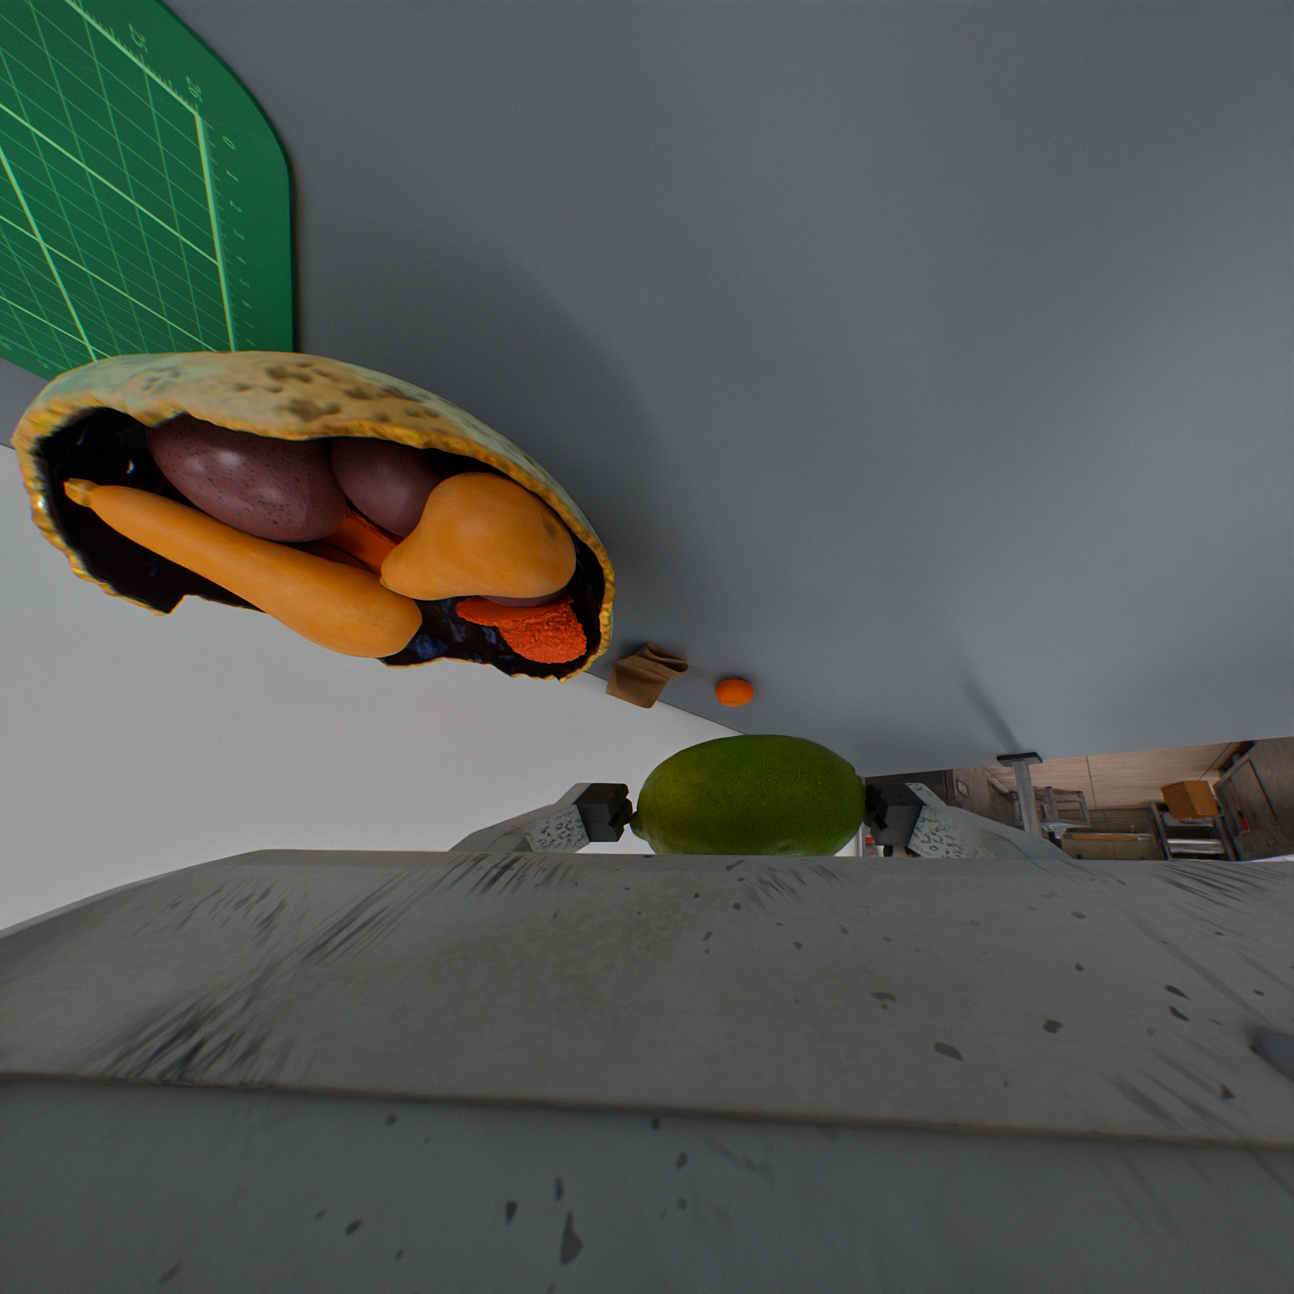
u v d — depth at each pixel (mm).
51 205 140
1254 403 170
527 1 100
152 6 104
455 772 374
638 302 154
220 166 129
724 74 108
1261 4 94
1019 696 465
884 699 504
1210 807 2955
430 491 177
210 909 52
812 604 328
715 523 255
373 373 143
